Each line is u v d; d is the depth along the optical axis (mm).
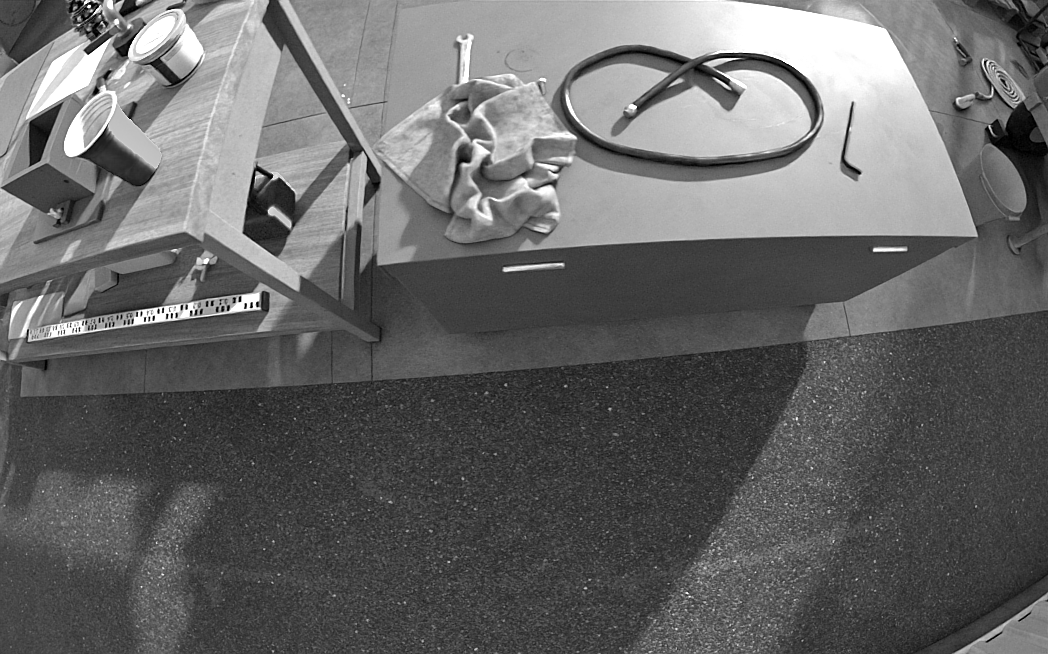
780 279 988
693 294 1056
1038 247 1461
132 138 406
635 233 722
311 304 906
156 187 462
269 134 1476
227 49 514
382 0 1635
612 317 1213
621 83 790
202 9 541
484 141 723
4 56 1506
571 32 819
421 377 1295
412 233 716
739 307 1231
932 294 1386
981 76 1694
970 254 1431
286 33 763
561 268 769
